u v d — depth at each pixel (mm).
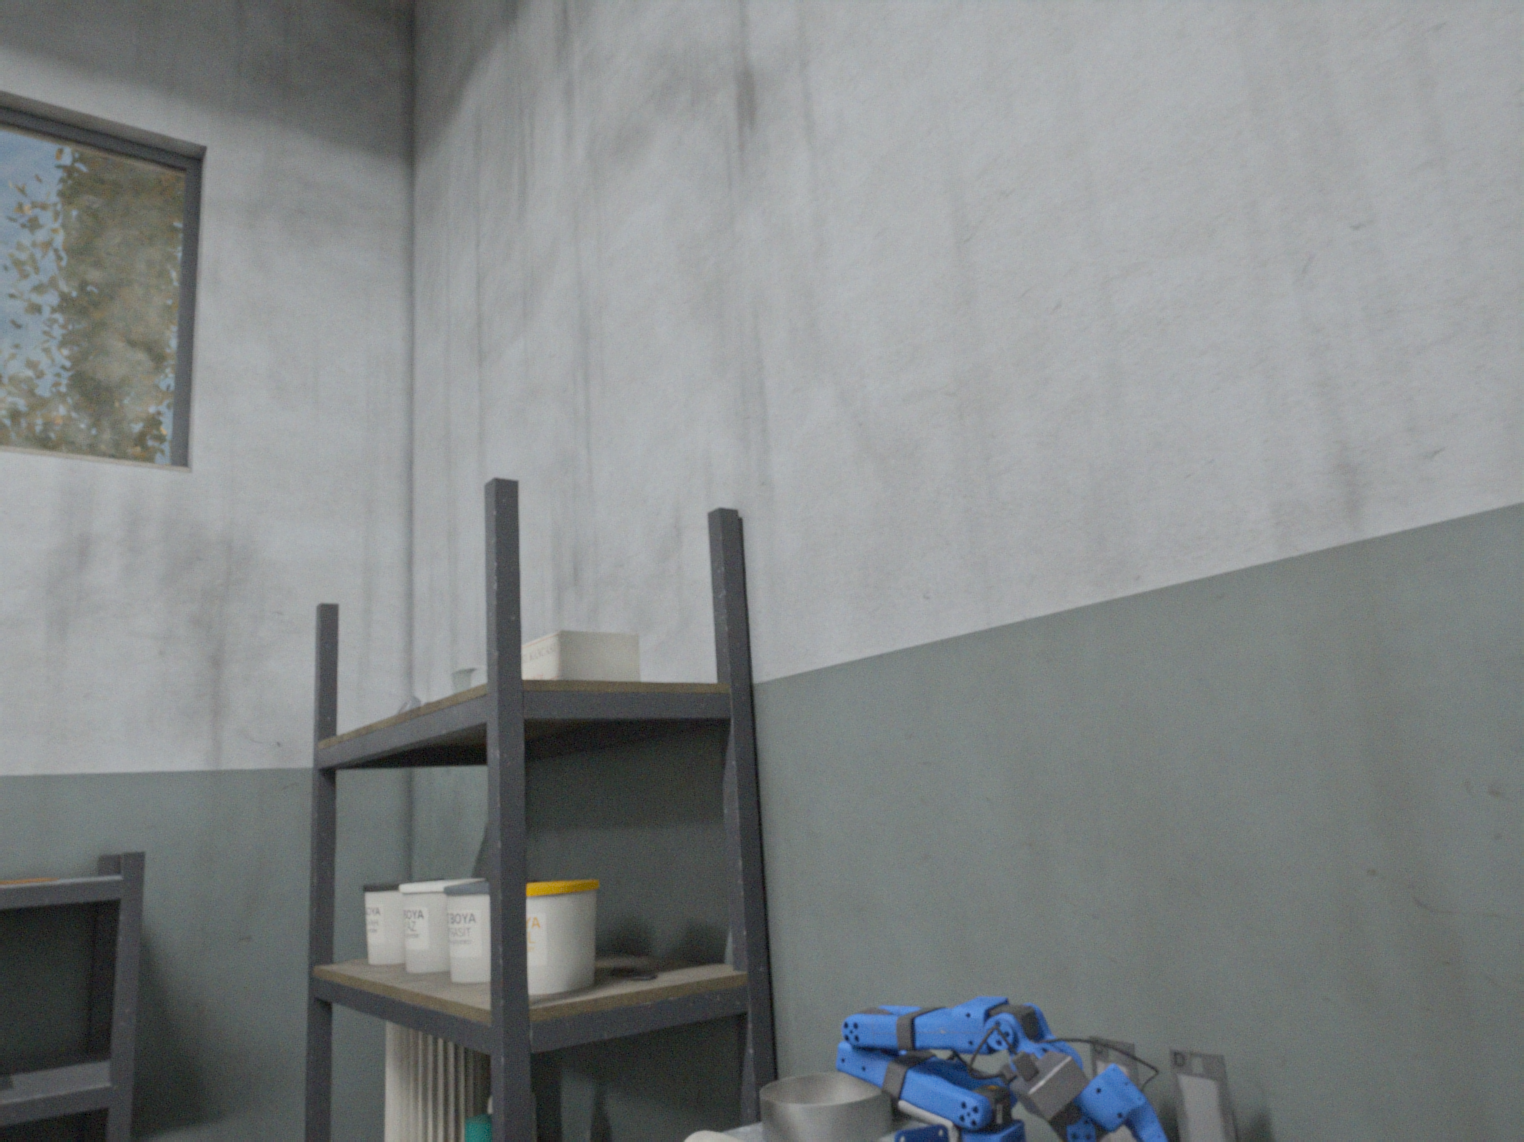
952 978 1422
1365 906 1016
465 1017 1570
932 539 1511
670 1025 1606
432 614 3119
